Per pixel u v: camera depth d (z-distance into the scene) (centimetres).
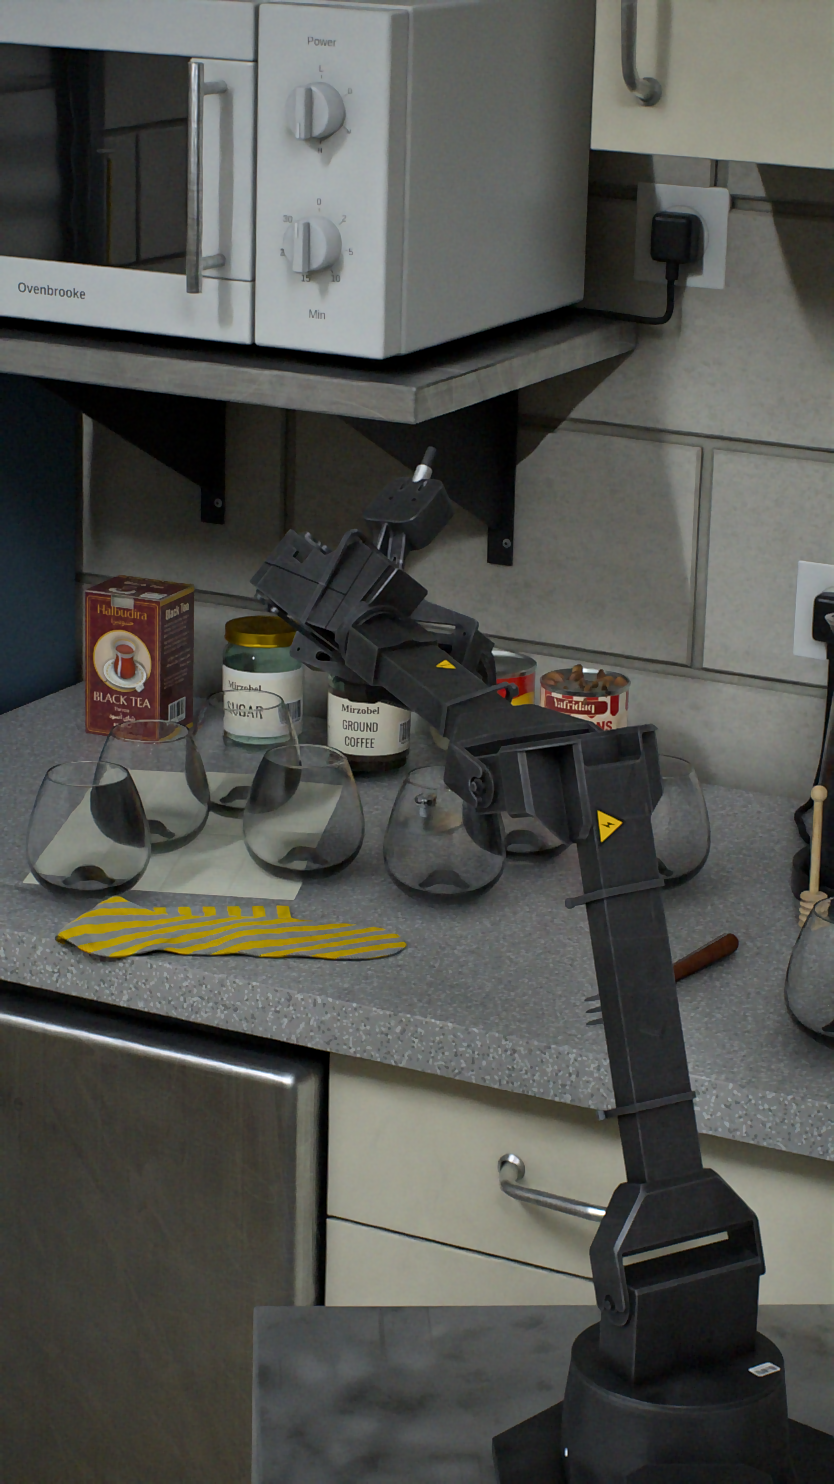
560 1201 232.4
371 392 251.3
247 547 307.1
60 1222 253.8
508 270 268.3
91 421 311.7
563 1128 236.0
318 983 240.6
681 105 245.3
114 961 245.7
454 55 254.5
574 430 289.7
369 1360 212.7
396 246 251.1
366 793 284.4
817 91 240.3
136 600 294.1
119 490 312.0
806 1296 230.2
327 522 302.6
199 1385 251.4
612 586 290.9
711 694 289.0
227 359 258.9
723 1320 195.0
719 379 281.7
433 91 252.4
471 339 270.5
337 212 250.7
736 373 280.9
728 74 243.1
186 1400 252.3
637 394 285.5
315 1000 238.3
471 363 259.9
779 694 286.2
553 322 279.5
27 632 309.1
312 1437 202.8
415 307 255.1
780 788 288.0
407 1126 242.1
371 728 286.2
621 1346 192.9
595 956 194.3
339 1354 213.4
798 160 242.2
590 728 203.5
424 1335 216.2
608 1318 193.6
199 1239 248.1
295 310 254.3
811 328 276.9
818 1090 223.6
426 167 253.2
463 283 261.6
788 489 281.2
